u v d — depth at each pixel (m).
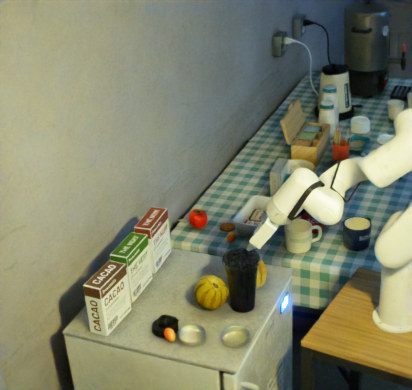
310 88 3.917
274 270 2.294
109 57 2.298
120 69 2.370
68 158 2.161
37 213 2.052
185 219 2.797
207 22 2.946
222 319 2.096
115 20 2.300
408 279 1.940
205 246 2.627
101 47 2.247
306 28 4.224
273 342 2.203
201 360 1.948
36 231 2.057
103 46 2.257
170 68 2.697
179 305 2.164
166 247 2.377
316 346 1.976
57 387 2.253
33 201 2.027
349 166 1.876
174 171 2.842
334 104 3.398
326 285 2.502
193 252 2.408
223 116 3.228
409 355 1.916
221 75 3.149
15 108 1.901
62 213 2.168
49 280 2.147
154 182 2.697
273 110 3.853
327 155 3.207
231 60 3.232
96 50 2.223
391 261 1.845
